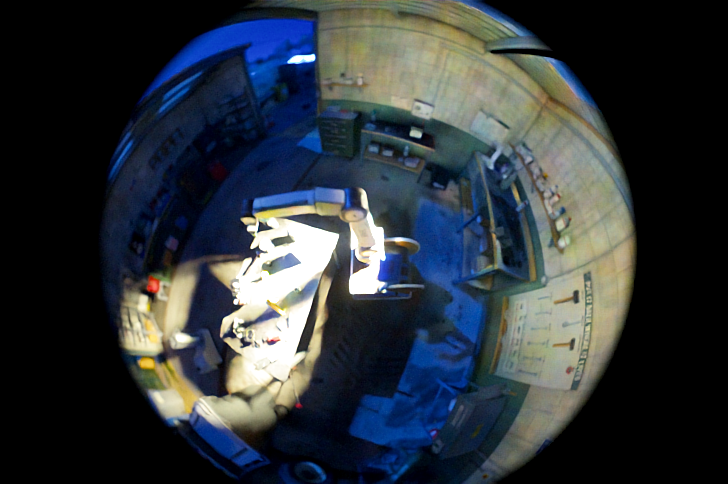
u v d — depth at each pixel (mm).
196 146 2277
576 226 511
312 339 1594
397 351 1601
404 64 1114
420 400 1306
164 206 1112
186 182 1545
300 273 1076
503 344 1125
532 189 1180
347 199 544
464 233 2075
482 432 433
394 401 1311
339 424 1108
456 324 1746
